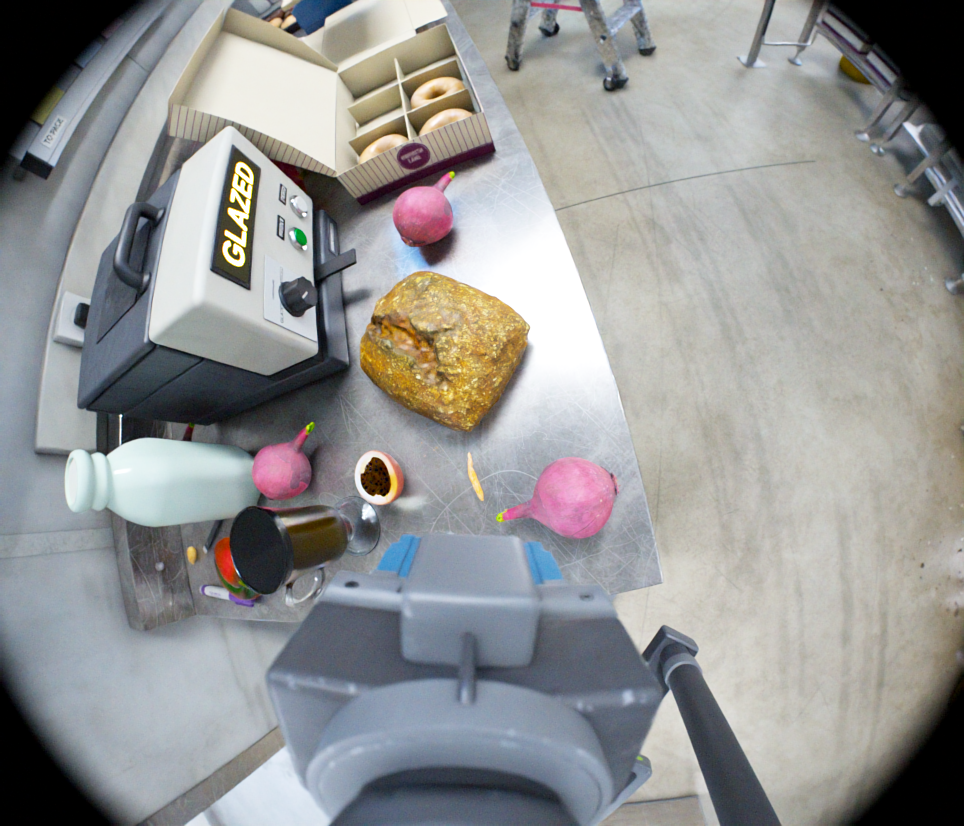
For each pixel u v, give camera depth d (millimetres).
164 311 224
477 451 364
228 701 495
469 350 299
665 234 1191
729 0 1172
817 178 1018
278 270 306
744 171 1117
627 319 1202
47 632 257
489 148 397
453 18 477
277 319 295
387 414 396
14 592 232
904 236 880
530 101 1424
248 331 270
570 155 1332
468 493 361
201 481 329
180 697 413
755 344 1067
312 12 553
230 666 535
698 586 1037
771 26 1089
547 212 373
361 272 432
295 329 319
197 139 260
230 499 377
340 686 63
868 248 940
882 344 910
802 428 992
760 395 1048
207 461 344
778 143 1075
